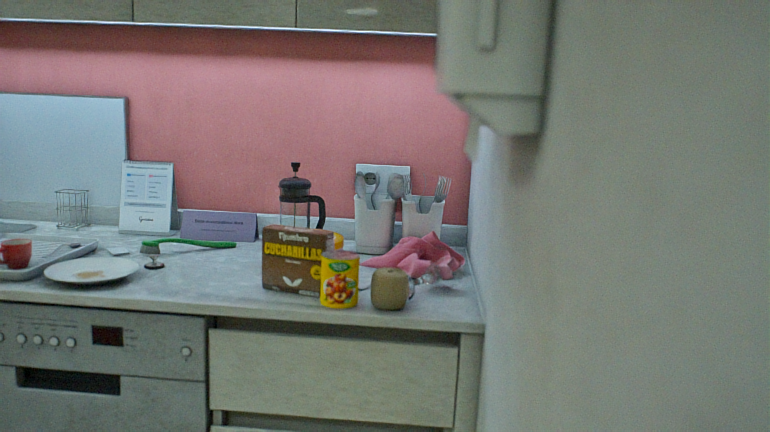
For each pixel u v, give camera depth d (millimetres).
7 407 1286
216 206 1800
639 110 389
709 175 288
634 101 399
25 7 1406
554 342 587
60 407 1277
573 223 541
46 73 1763
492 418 988
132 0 1389
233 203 1795
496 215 1095
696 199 300
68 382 1298
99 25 1727
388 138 1731
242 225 1716
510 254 902
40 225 1787
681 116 324
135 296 1216
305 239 1250
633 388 370
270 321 1266
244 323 1271
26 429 1292
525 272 768
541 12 676
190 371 1240
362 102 1717
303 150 1753
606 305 433
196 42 1718
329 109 1727
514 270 856
